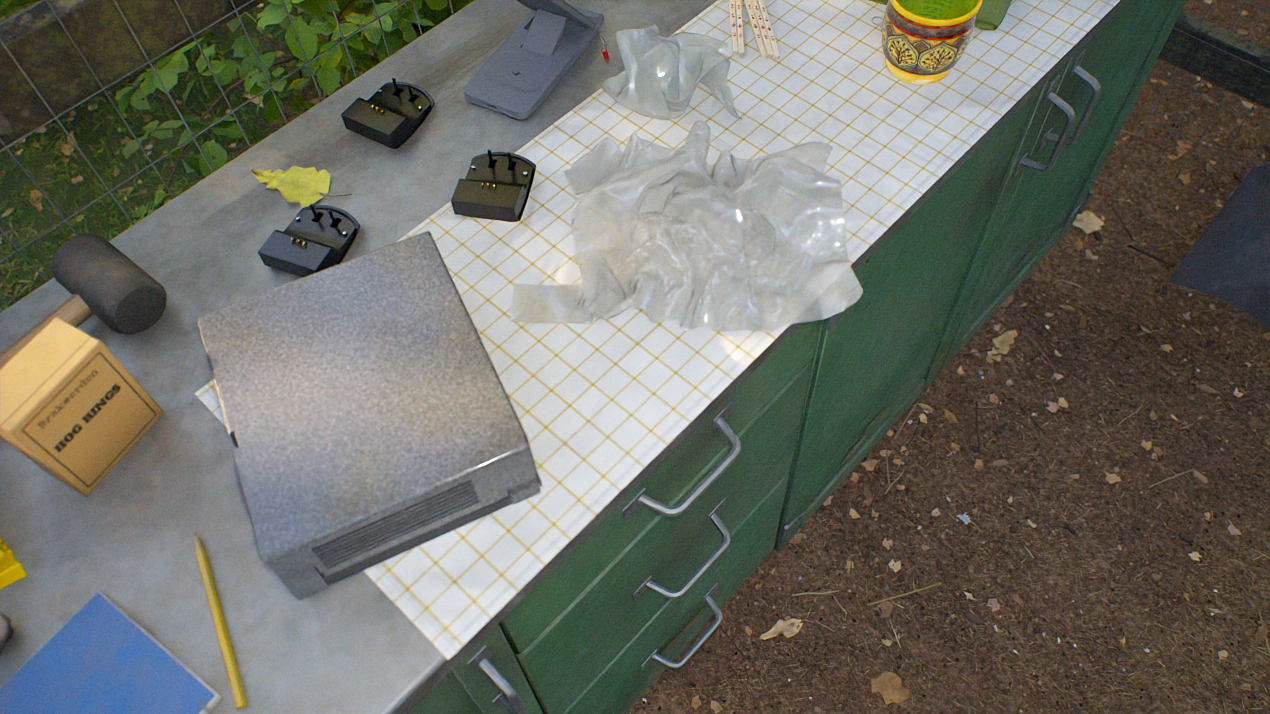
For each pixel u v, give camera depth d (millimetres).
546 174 965
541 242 918
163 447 816
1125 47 1350
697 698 1518
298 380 752
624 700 1354
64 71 903
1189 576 1594
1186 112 2159
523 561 747
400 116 985
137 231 949
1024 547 1632
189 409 836
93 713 691
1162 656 1527
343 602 737
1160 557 1613
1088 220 2003
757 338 849
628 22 1087
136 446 818
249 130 2250
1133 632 1549
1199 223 1985
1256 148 2094
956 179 1088
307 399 742
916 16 938
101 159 2218
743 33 1067
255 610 736
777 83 1022
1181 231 1980
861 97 1006
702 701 1519
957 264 1344
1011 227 1478
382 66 1064
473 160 962
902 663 1538
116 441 798
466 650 733
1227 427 1737
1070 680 1513
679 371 834
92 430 770
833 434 1377
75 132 2270
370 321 779
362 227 939
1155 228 1988
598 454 794
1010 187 1287
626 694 1342
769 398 1033
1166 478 1689
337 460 712
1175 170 2070
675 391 824
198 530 774
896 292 1179
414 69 1060
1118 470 1699
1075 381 1801
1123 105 1580
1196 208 2012
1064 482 1693
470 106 1025
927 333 1464
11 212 2141
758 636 1570
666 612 1240
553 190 953
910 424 1767
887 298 1163
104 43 916
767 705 1511
